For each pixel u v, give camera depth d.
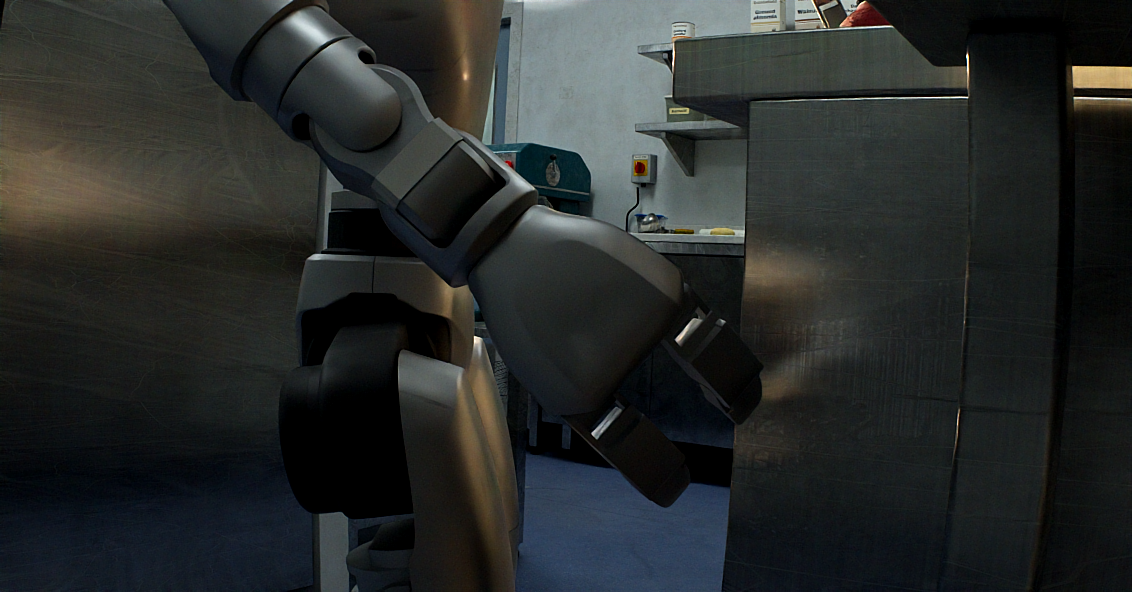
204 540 1.597
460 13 0.575
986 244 0.326
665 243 3.456
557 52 4.582
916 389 0.466
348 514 0.523
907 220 0.469
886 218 0.476
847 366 0.488
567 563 2.428
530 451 3.952
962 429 0.331
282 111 0.443
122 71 1.413
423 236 0.431
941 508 0.457
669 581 2.301
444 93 0.589
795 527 0.504
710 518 2.937
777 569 0.509
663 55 3.941
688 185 4.183
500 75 4.877
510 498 0.758
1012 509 0.318
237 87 0.453
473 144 0.439
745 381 0.449
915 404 0.467
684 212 4.195
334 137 0.433
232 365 1.645
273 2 0.438
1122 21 0.286
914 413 0.467
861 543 0.482
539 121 4.643
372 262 0.599
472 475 0.515
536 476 3.474
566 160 4.235
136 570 1.474
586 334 0.418
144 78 1.451
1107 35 0.306
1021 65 0.316
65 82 1.326
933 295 0.461
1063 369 0.319
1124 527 0.400
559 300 0.420
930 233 0.462
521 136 4.706
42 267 1.320
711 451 4.089
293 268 1.754
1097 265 0.411
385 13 0.565
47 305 1.331
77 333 1.379
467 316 0.633
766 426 0.515
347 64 0.436
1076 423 0.417
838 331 0.491
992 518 0.323
